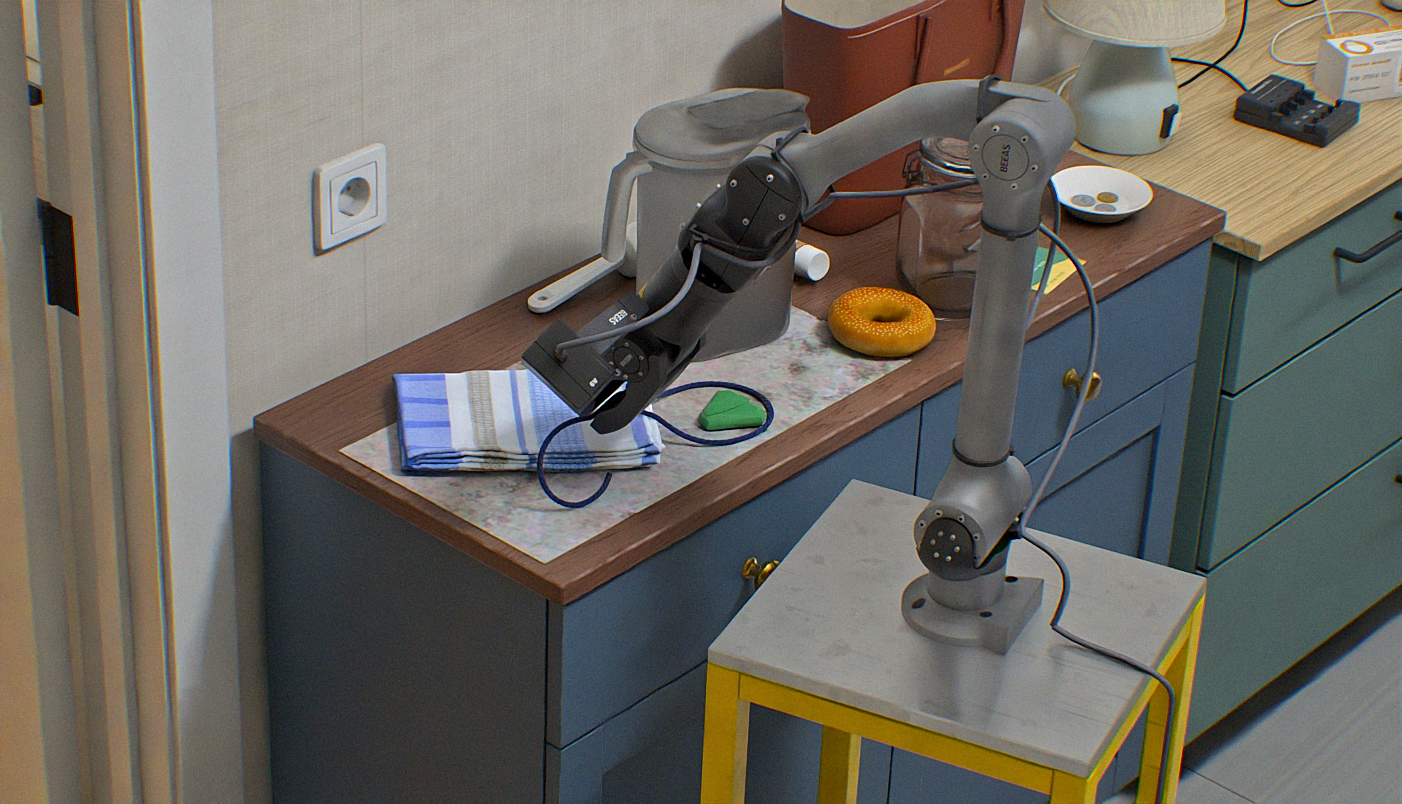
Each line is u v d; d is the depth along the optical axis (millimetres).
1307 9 3917
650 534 2745
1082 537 3381
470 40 2952
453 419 2862
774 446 2878
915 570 2778
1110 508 3405
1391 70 3680
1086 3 3431
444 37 2923
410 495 2783
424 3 2886
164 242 2734
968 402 2602
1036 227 2515
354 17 2824
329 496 2866
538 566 2695
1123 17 3415
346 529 2866
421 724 2897
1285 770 3899
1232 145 3574
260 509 2974
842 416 2929
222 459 2892
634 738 2853
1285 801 3845
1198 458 3541
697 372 2986
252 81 2758
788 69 3177
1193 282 3339
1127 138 3523
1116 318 3241
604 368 2619
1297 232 3421
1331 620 3914
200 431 2856
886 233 3248
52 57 2714
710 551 2834
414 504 2772
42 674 3020
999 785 3450
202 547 2916
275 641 3012
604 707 2798
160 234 2727
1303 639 3870
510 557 2706
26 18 2959
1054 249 2686
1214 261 3426
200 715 3001
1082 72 3537
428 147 2963
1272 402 3558
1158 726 2846
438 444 2820
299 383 2949
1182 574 2790
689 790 2972
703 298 2668
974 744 2592
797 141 2586
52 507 2947
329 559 2902
